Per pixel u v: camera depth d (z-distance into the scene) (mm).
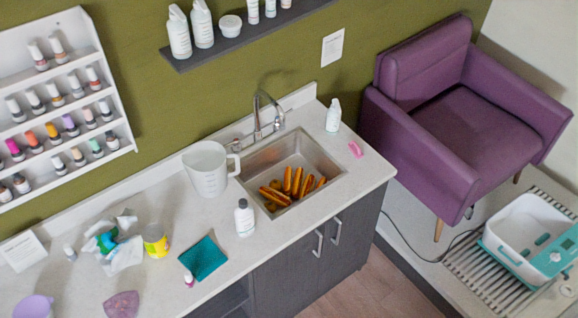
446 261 2534
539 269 2277
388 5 2140
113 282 1664
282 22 1631
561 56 2530
